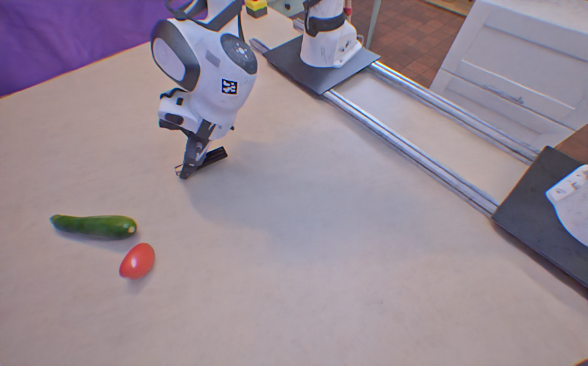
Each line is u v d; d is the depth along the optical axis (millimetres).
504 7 1136
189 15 432
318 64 778
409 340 418
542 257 490
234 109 426
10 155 650
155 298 459
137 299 458
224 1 422
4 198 579
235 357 409
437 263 486
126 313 446
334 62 780
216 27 409
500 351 408
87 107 749
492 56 1285
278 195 574
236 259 496
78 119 721
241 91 396
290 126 694
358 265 486
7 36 711
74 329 433
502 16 1158
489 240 510
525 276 471
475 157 627
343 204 559
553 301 447
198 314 443
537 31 1103
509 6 1140
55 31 766
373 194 572
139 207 562
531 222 492
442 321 433
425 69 2130
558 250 461
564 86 1152
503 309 441
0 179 609
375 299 453
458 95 1532
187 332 429
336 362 403
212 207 559
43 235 528
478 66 1358
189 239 519
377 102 744
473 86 1433
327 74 763
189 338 424
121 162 633
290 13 1462
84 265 493
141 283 473
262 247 508
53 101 766
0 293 467
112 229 481
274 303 451
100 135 685
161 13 924
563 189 521
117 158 640
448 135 668
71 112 737
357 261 490
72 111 740
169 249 508
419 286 464
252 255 499
